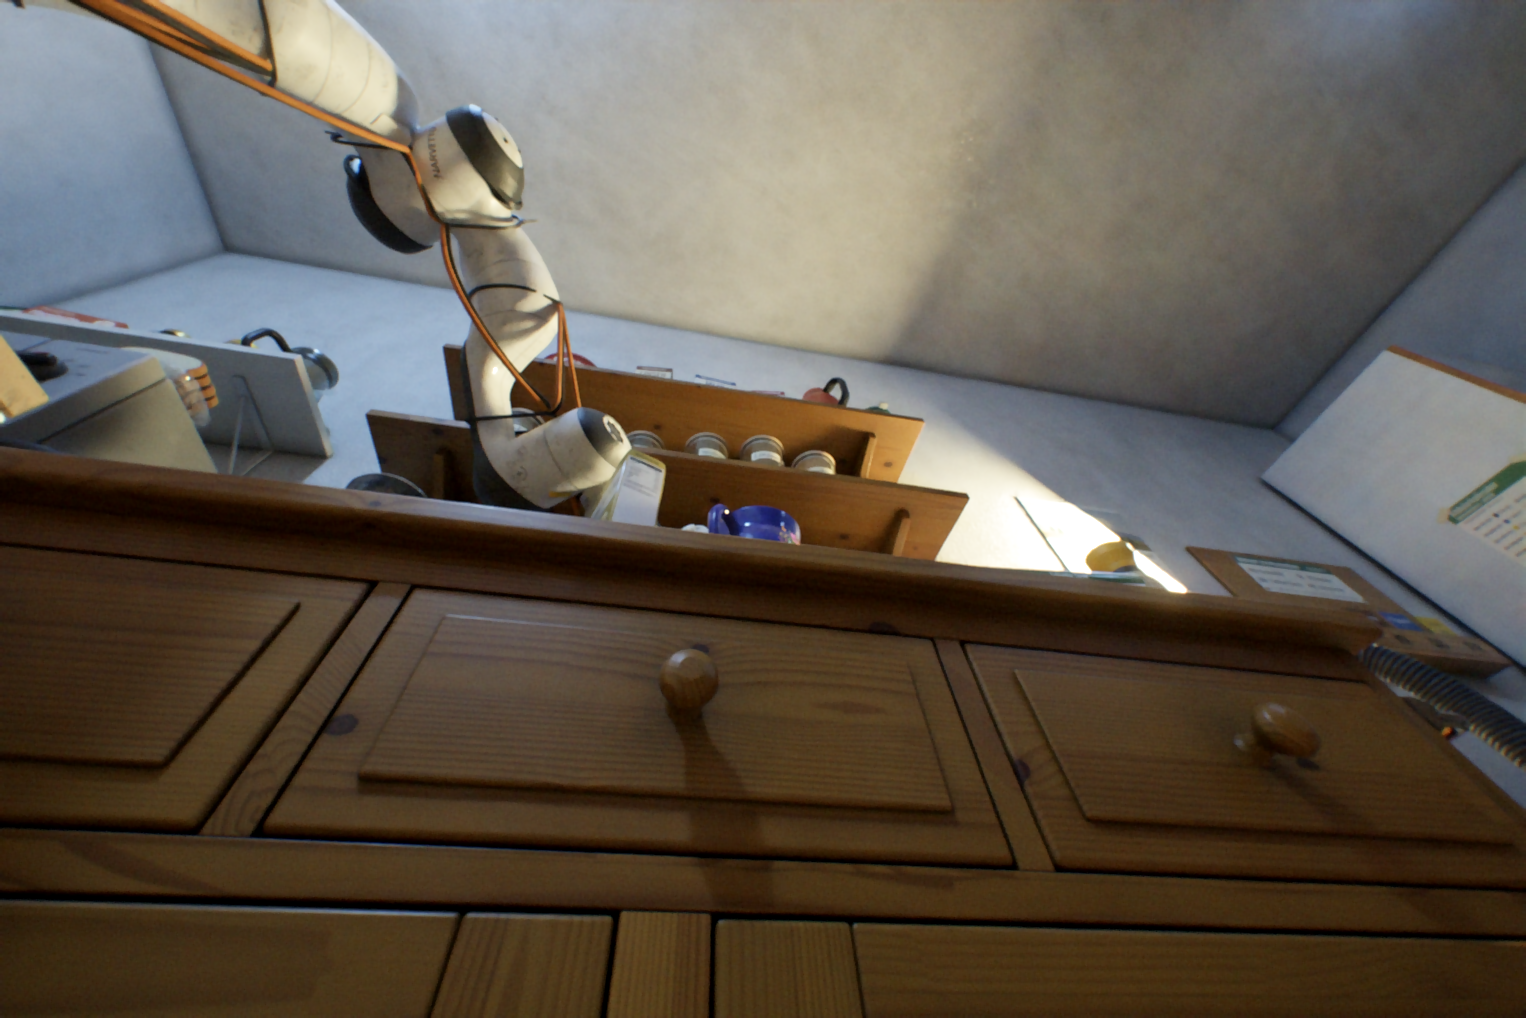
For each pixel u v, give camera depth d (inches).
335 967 7.67
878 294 74.92
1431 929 10.98
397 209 24.70
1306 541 60.27
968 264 72.68
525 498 23.90
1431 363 56.39
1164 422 83.23
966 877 10.16
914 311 76.52
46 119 49.35
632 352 67.63
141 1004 7.07
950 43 58.31
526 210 67.48
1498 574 49.83
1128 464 68.12
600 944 8.39
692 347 72.51
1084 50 58.92
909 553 42.99
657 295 74.35
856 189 66.82
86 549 12.28
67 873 7.94
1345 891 11.29
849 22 57.06
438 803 9.48
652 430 48.71
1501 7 57.45
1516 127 64.25
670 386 46.03
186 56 16.04
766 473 37.75
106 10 14.44
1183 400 86.47
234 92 59.59
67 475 12.69
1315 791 12.91
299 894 8.23
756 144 63.66
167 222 61.67
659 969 8.32
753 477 37.95
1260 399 86.66
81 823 8.44
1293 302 76.89
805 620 14.56
